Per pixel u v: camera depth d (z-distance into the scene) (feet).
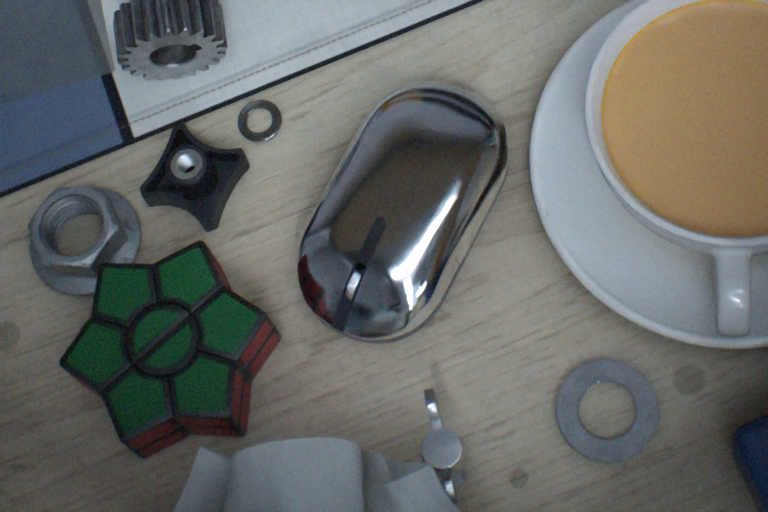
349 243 2.199
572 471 2.118
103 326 2.169
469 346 2.200
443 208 2.197
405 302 2.175
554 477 2.118
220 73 2.404
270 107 2.371
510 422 2.153
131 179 2.358
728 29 2.141
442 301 2.222
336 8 2.424
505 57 2.363
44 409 2.237
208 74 2.406
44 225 2.279
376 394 2.189
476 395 2.173
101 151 2.377
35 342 2.277
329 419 2.184
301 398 2.200
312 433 2.179
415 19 2.401
